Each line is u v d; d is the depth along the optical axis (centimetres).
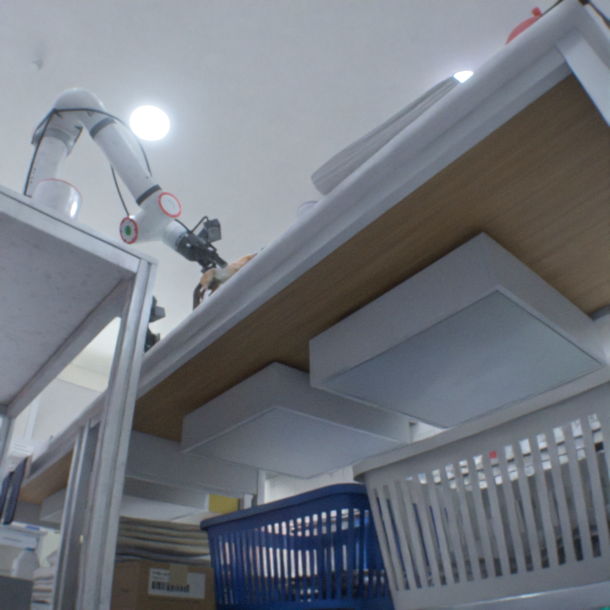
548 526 61.0
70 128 134.2
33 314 114.1
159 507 214.5
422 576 73.3
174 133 424.0
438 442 77.0
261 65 373.7
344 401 133.7
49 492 255.3
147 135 417.7
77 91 129.4
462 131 68.6
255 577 112.1
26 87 376.5
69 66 364.7
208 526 132.3
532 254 95.1
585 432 61.0
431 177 79.3
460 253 89.1
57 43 347.6
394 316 96.9
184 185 473.7
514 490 103.4
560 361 104.1
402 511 93.6
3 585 67.6
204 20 341.6
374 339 99.1
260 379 126.6
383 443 143.1
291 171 462.6
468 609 45.6
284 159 450.9
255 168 458.9
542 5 327.3
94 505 71.2
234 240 539.3
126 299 95.0
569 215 86.1
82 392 555.0
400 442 142.0
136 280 94.9
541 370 107.3
